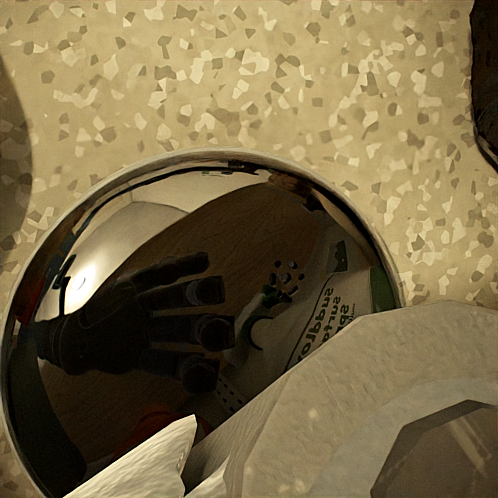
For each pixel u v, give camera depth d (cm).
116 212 18.9
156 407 19.2
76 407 18.9
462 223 23.0
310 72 21.3
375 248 20.8
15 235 20.0
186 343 19.1
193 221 19.1
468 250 23.2
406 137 22.2
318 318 19.9
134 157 20.4
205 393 19.3
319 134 21.6
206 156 19.5
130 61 20.1
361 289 20.4
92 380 18.9
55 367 18.8
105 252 18.8
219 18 20.5
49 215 20.1
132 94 20.2
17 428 19.2
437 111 22.3
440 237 22.9
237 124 21.0
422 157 22.4
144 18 20.0
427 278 23.0
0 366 19.1
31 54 19.4
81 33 19.7
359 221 20.6
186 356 19.1
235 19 20.6
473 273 23.3
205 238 19.1
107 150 20.2
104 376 18.9
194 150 19.7
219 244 19.2
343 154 21.8
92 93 19.9
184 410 19.3
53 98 19.7
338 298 20.1
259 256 19.4
